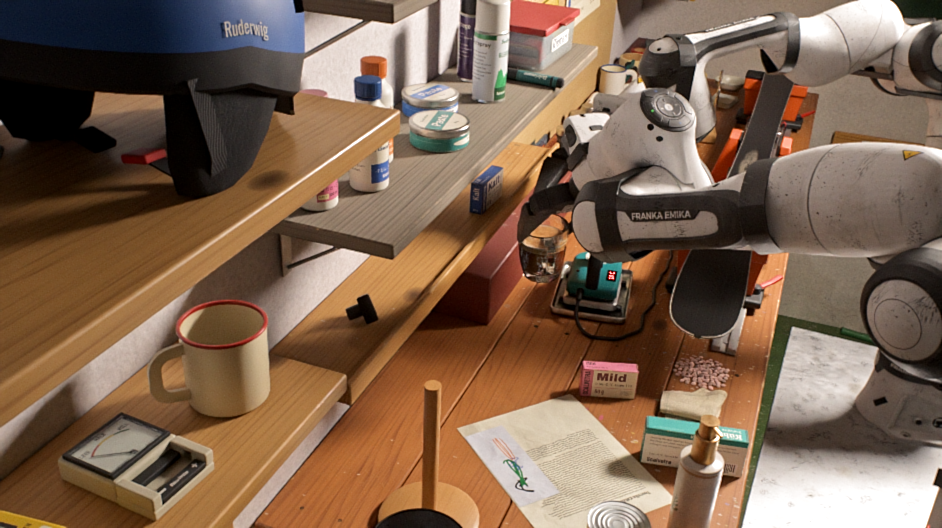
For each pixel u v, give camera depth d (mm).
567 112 2384
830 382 1796
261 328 875
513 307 1782
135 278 528
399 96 1422
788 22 1457
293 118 766
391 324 1269
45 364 460
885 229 815
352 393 1133
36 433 838
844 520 1468
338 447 1403
